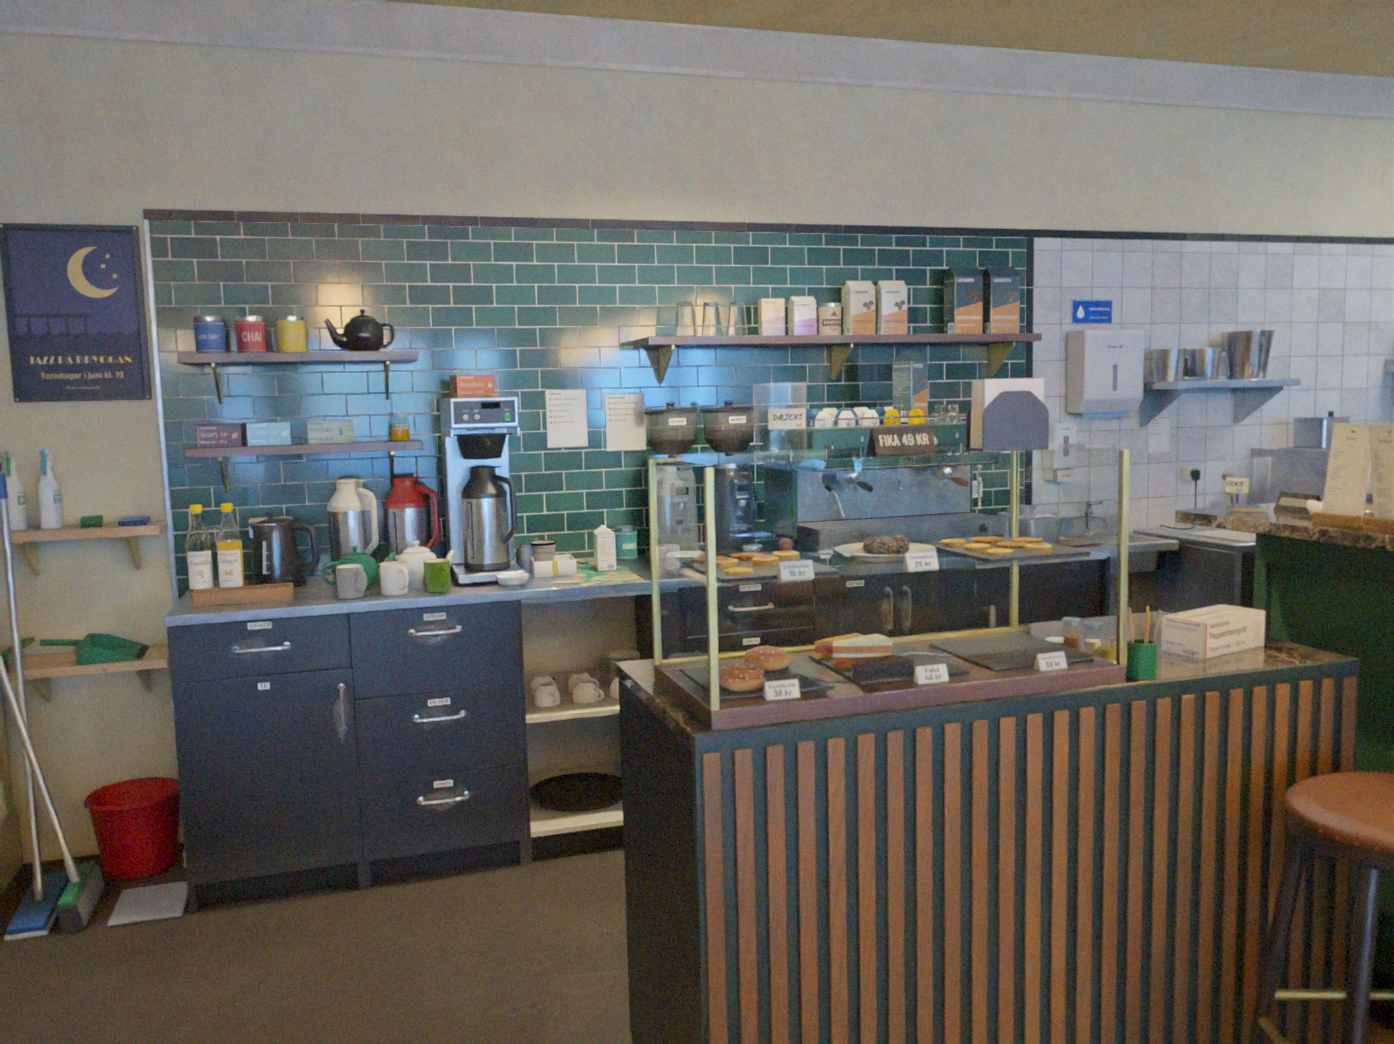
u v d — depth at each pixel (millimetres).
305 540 3905
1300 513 2648
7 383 3595
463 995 2835
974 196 4534
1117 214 4738
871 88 4358
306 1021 2733
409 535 3803
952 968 2042
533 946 3082
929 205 4479
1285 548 2784
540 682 3866
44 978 2975
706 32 4040
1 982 2960
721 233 4234
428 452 3998
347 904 3374
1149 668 2135
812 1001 1964
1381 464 2284
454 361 3992
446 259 3950
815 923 1950
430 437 3995
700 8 3849
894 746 1962
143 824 3572
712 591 1859
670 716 1997
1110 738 2095
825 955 1972
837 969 1972
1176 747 2152
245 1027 2713
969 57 4370
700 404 4277
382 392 3933
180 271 3706
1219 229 4896
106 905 3410
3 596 3652
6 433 3608
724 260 4248
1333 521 2392
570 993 2831
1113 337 4633
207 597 3344
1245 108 4862
